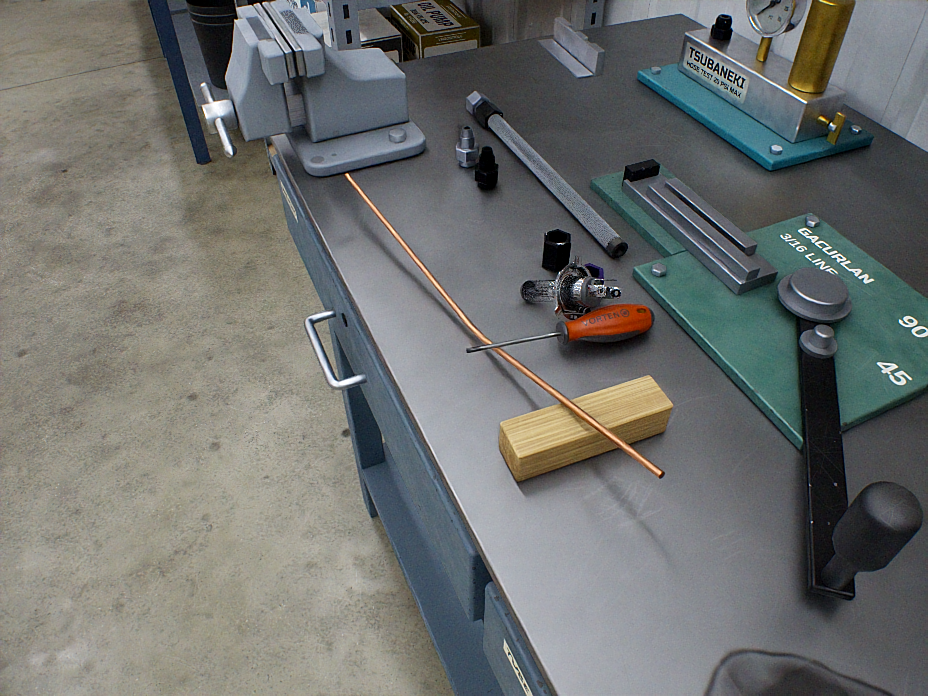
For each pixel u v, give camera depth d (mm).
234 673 1227
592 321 502
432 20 1599
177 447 1585
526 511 419
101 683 1209
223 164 2474
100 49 3270
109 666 1231
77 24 3527
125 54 3216
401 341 522
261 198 2313
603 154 716
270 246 2124
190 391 1707
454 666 1065
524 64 877
